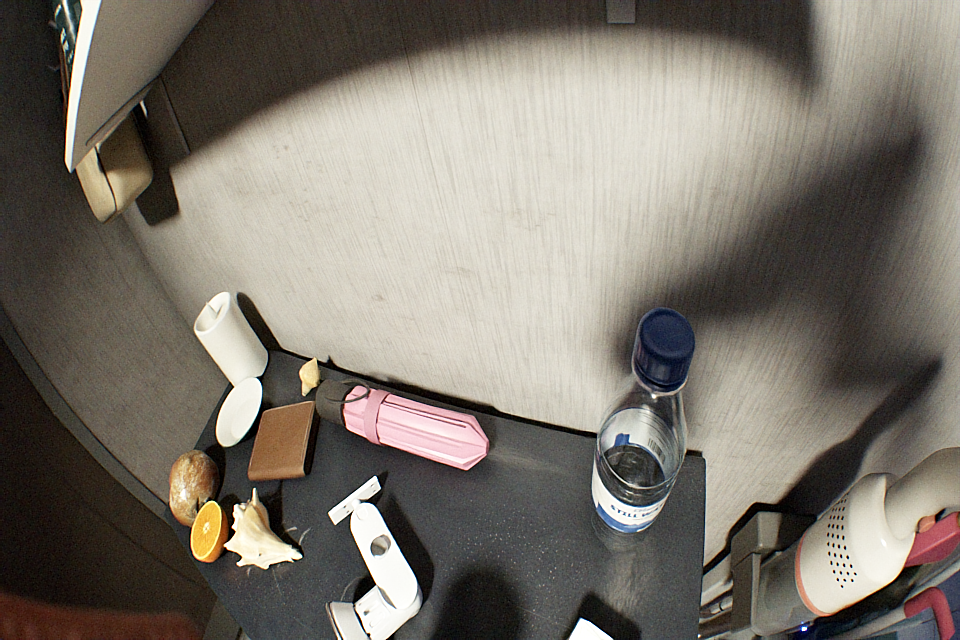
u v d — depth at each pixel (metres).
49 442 0.356
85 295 0.487
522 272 0.286
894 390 0.198
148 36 0.129
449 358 0.400
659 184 0.201
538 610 0.281
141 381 0.688
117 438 0.595
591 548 0.305
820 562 0.208
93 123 0.156
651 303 0.260
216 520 0.335
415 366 0.438
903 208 0.124
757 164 0.167
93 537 0.465
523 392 0.393
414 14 0.180
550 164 0.220
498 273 0.295
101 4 0.051
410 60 0.201
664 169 0.194
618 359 0.310
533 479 0.356
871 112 0.110
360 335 0.440
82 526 0.433
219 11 0.194
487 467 0.373
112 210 0.289
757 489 0.367
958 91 0.059
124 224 0.593
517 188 0.239
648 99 0.173
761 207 0.180
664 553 0.286
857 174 0.135
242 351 0.475
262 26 0.201
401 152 0.249
